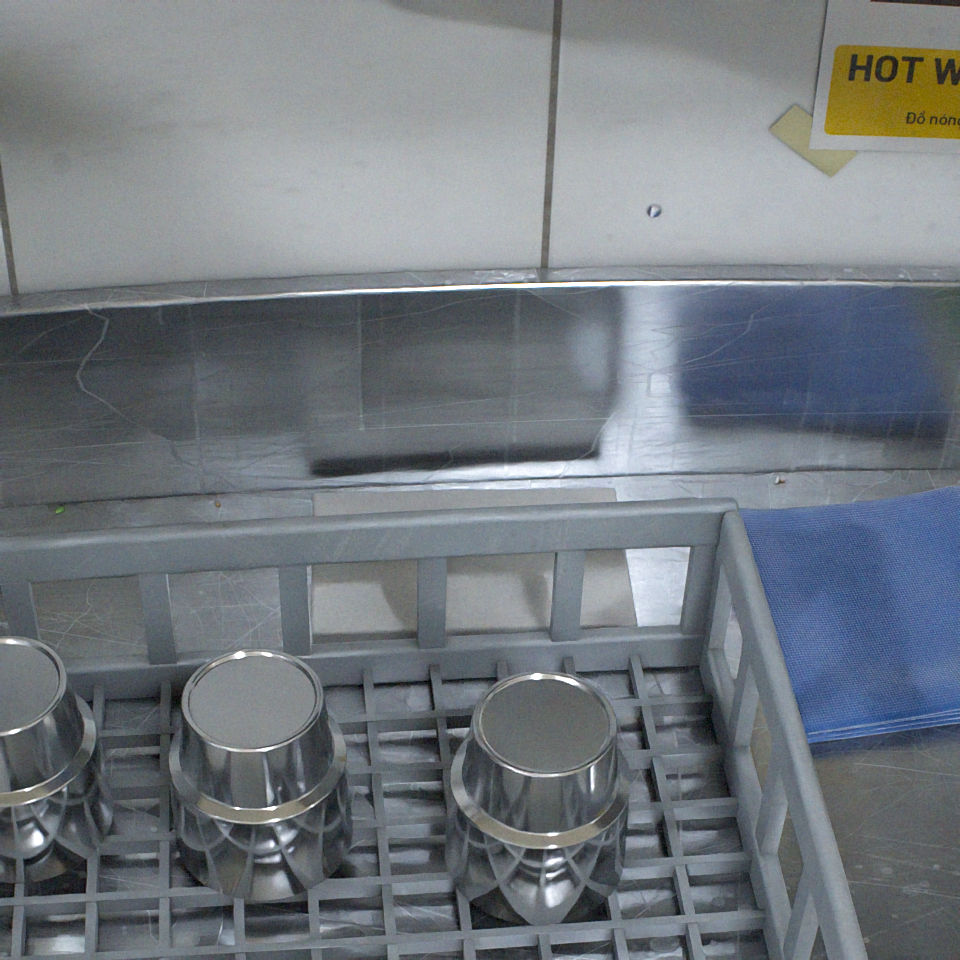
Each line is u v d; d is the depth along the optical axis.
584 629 0.873
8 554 0.794
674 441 0.964
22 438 0.924
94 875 0.785
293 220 0.865
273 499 0.960
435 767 0.828
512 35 0.801
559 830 0.740
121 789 0.817
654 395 0.941
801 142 0.852
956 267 0.911
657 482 0.975
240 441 0.940
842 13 0.800
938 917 0.794
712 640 0.862
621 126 0.841
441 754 0.833
